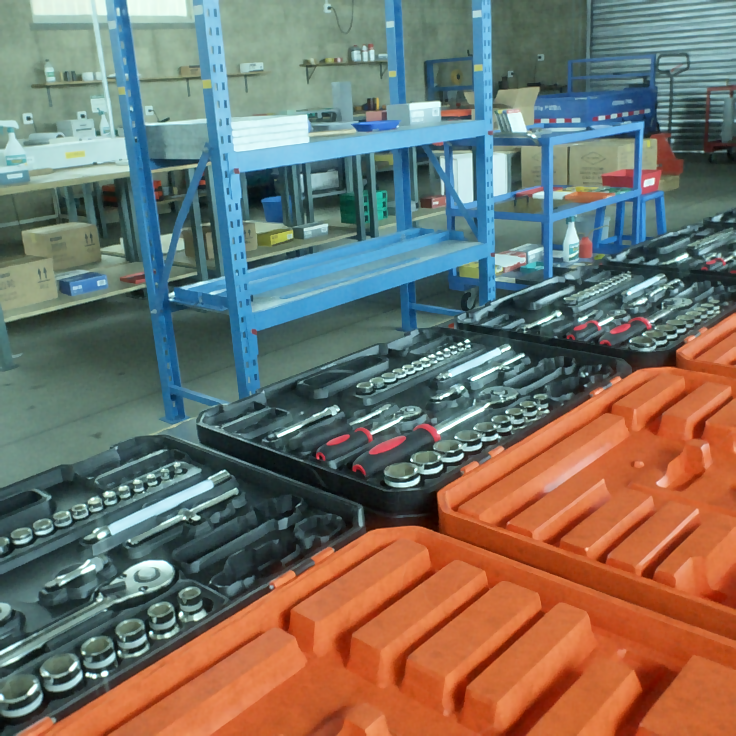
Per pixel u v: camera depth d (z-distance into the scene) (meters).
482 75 3.398
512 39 12.479
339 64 10.049
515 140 3.778
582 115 8.636
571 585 0.603
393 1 3.652
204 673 0.544
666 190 7.858
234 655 0.559
